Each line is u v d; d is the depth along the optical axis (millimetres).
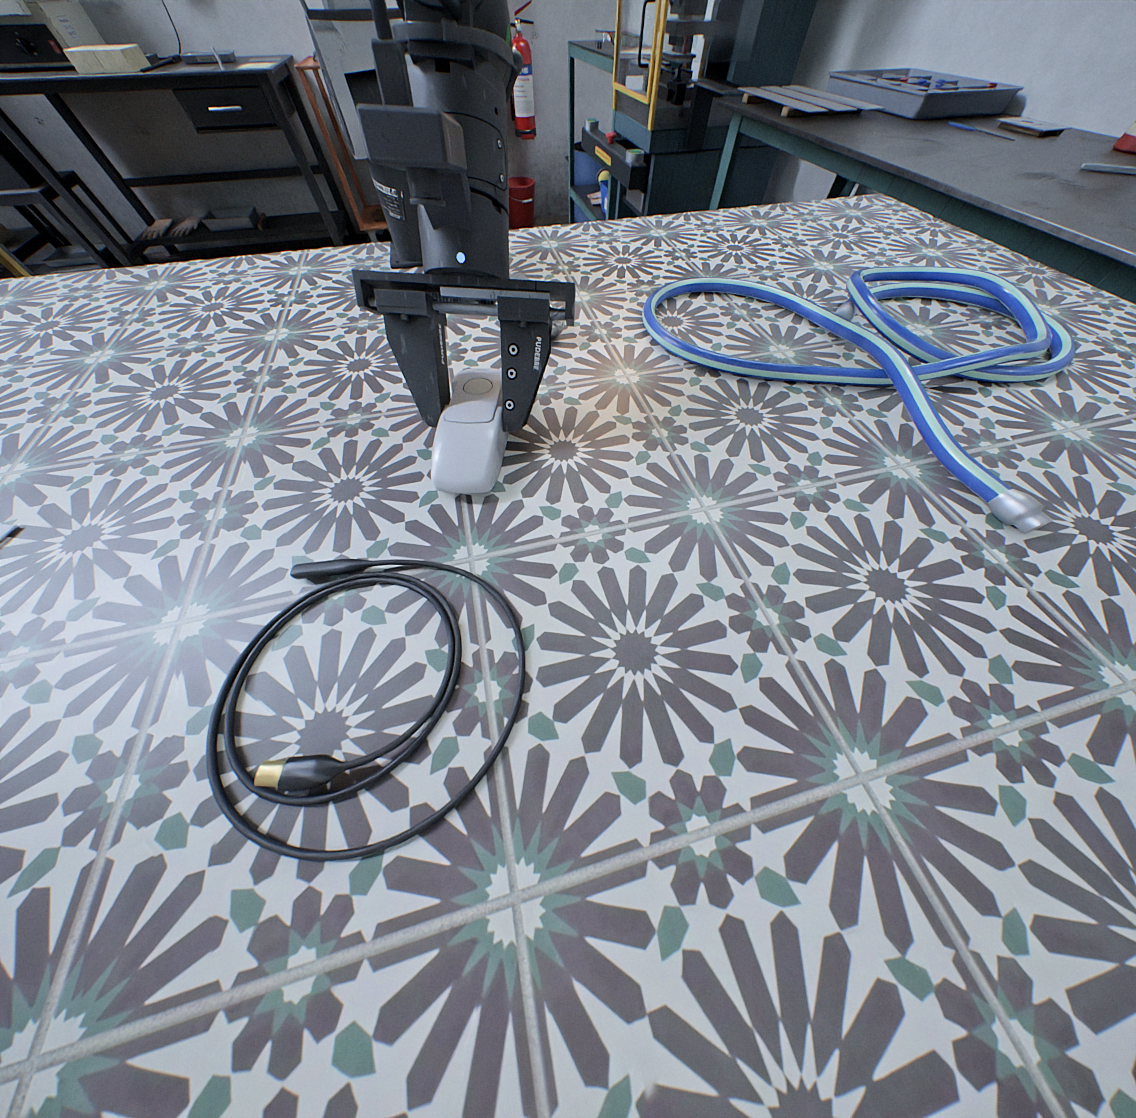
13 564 226
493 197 205
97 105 2024
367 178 2505
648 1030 125
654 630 202
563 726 176
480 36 172
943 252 480
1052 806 158
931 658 193
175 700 183
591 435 289
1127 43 684
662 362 343
